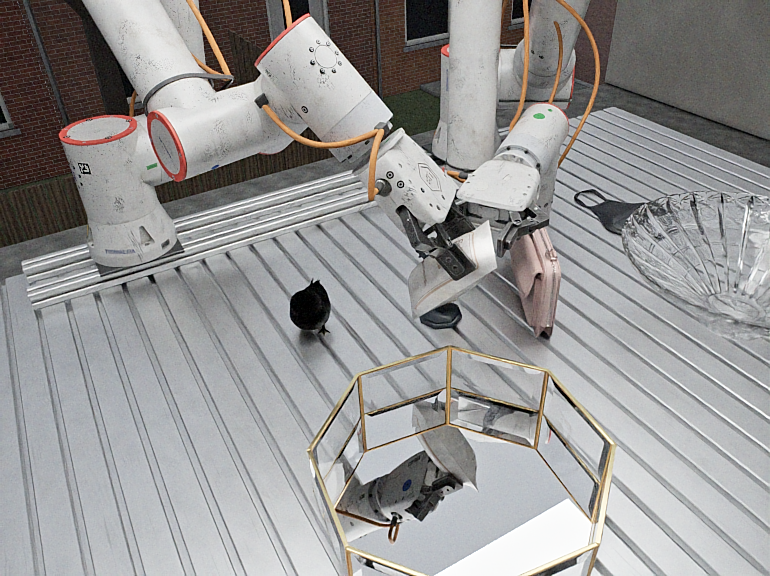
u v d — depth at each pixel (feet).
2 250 9.711
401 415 2.685
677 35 12.720
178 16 3.057
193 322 3.273
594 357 2.951
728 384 2.781
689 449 2.506
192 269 3.670
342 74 2.187
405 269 3.589
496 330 3.139
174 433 2.672
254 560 2.194
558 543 2.185
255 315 3.301
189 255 3.716
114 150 3.203
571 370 2.888
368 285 3.478
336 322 3.230
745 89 11.878
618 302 3.276
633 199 4.141
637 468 2.443
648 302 3.266
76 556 2.230
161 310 3.365
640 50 13.581
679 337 3.041
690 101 12.948
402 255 3.706
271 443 2.661
